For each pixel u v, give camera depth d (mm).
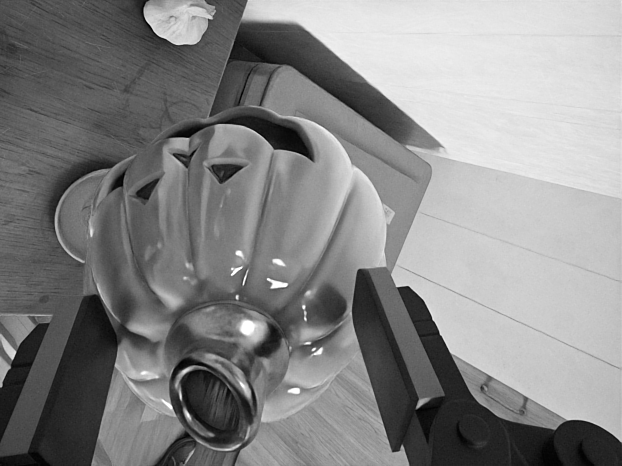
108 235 113
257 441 2086
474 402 72
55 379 76
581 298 1013
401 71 713
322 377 114
